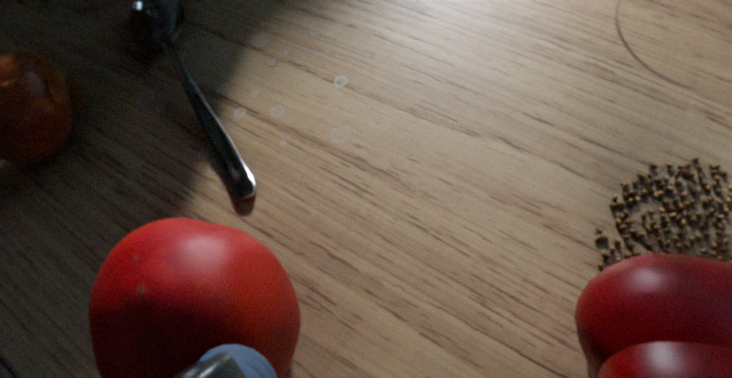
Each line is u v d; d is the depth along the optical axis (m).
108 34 0.300
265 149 0.243
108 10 0.311
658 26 0.243
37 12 0.326
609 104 0.227
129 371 0.154
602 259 0.197
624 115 0.224
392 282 0.205
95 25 0.306
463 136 0.230
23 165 0.263
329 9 0.279
